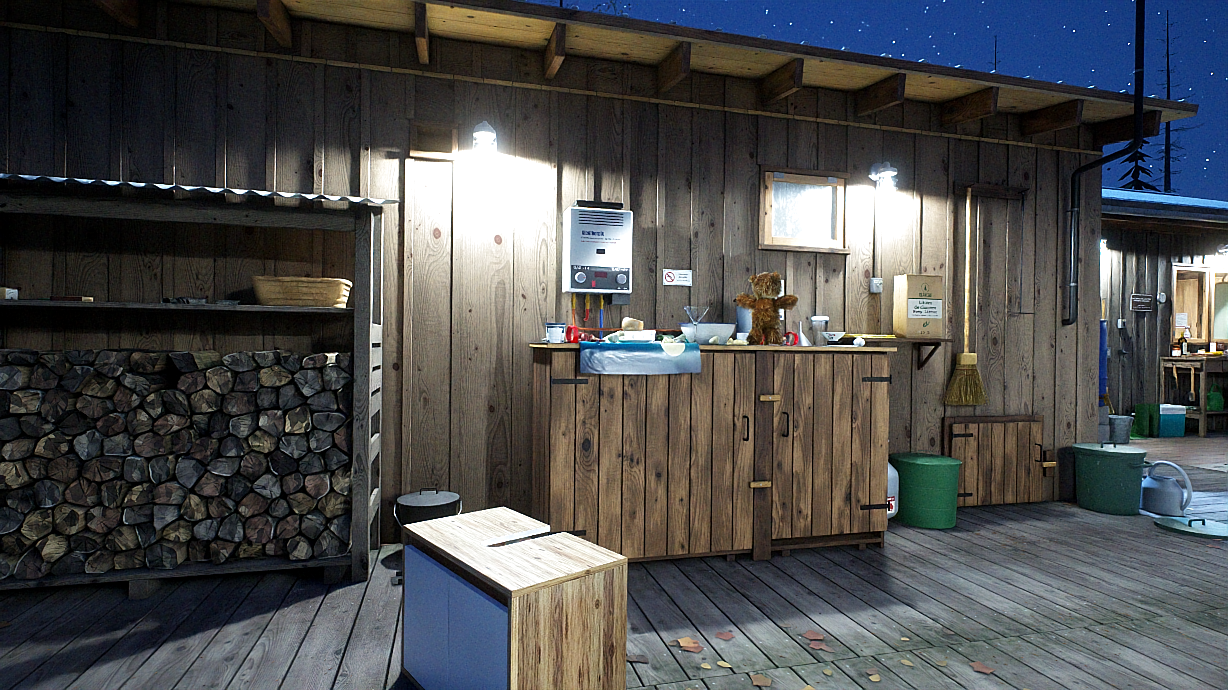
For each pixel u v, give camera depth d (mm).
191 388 2312
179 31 2633
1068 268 3876
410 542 1759
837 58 3035
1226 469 4905
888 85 3206
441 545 1589
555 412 2472
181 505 2326
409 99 2864
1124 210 6216
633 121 3148
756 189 3325
